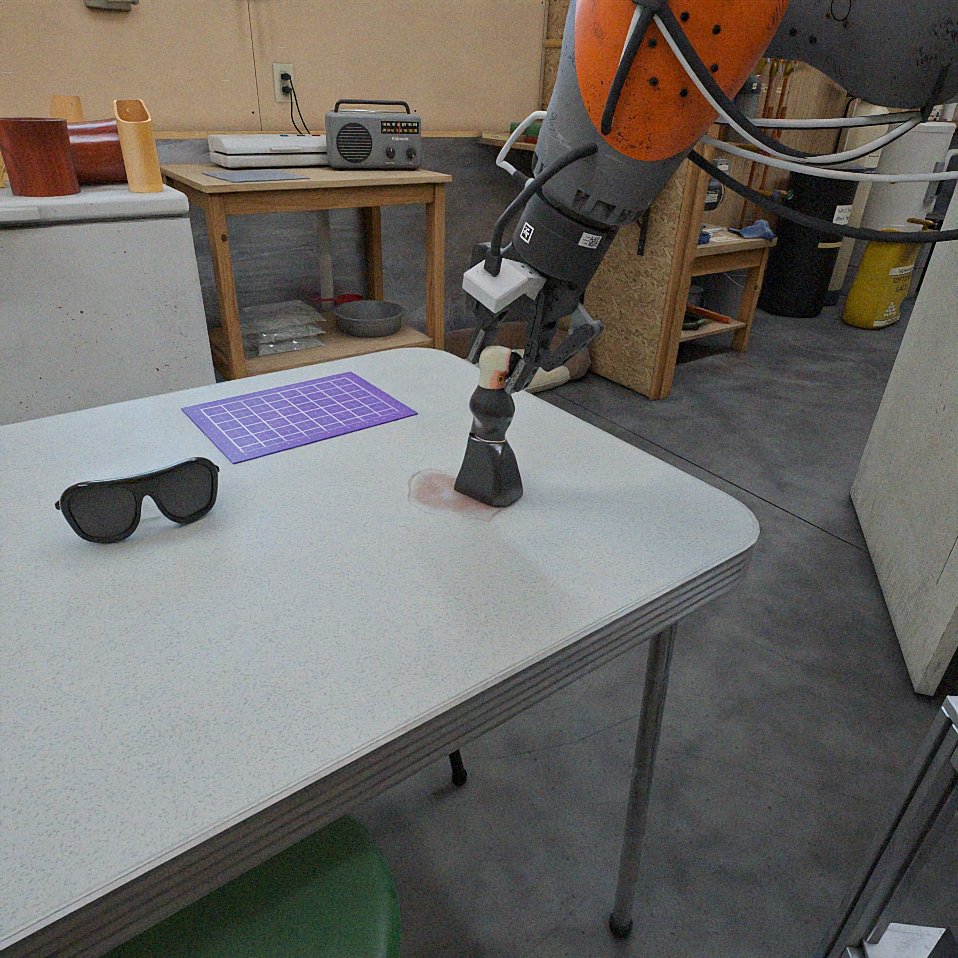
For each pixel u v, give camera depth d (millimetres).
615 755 1328
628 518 683
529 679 516
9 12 1896
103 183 1863
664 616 604
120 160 1808
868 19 444
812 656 1582
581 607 563
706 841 1180
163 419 845
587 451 807
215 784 411
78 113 1871
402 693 477
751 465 2396
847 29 461
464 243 2999
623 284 2841
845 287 4512
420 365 1038
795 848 1175
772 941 1044
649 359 2829
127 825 386
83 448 773
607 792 1257
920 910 1091
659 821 1210
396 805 1220
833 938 947
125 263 1742
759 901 1095
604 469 770
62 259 1662
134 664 492
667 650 768
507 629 537
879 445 2007
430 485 727
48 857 369
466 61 2693
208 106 2259
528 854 1150
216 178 1956
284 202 1989
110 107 2112
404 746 456
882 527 1863
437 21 2565
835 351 3519
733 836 1190
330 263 2690
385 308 2641
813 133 4006
